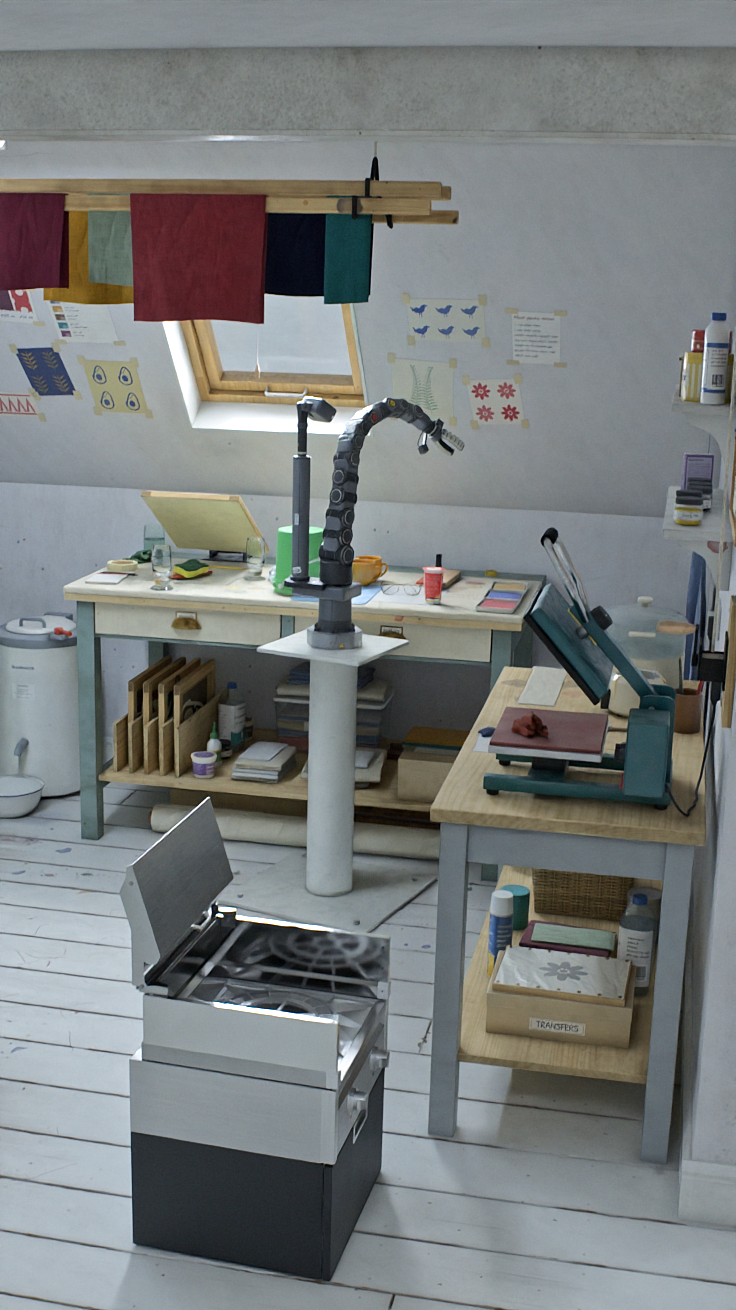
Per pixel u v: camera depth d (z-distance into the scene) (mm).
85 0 2240
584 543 5320
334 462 4454
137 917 2764
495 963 3555
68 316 4964
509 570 5397
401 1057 3710
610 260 4405
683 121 2527
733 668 2838
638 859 3136
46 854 4979
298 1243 2834
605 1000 3354
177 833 2947
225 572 5204
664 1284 2859
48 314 4974
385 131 2633
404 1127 3394
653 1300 2811
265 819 5104
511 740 3216
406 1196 3129
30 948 4264
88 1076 3574
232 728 5347
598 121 2555
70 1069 3604
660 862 3128
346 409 5256
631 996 3399
